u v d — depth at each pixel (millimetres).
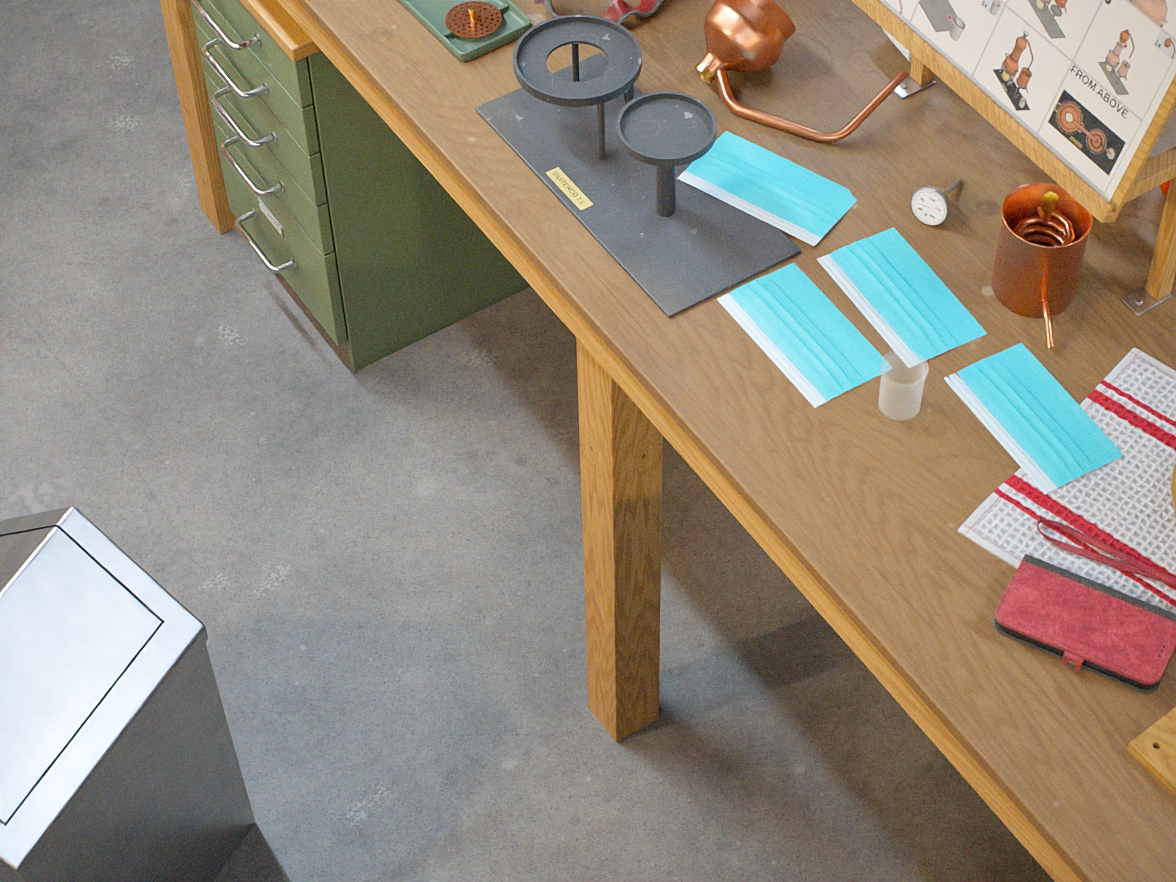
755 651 3168
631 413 2553
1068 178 2193
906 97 2581
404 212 3316
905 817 2998
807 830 2990
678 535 3295
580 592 3237
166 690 2618
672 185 2429
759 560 3264
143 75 3941
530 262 2490
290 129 3143
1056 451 2249
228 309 3590
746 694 3124
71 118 3878
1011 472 2242
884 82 2598
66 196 3759
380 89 2623
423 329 3526
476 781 3049
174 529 3322
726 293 2398
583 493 2732
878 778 3036
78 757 2522
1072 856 1976
